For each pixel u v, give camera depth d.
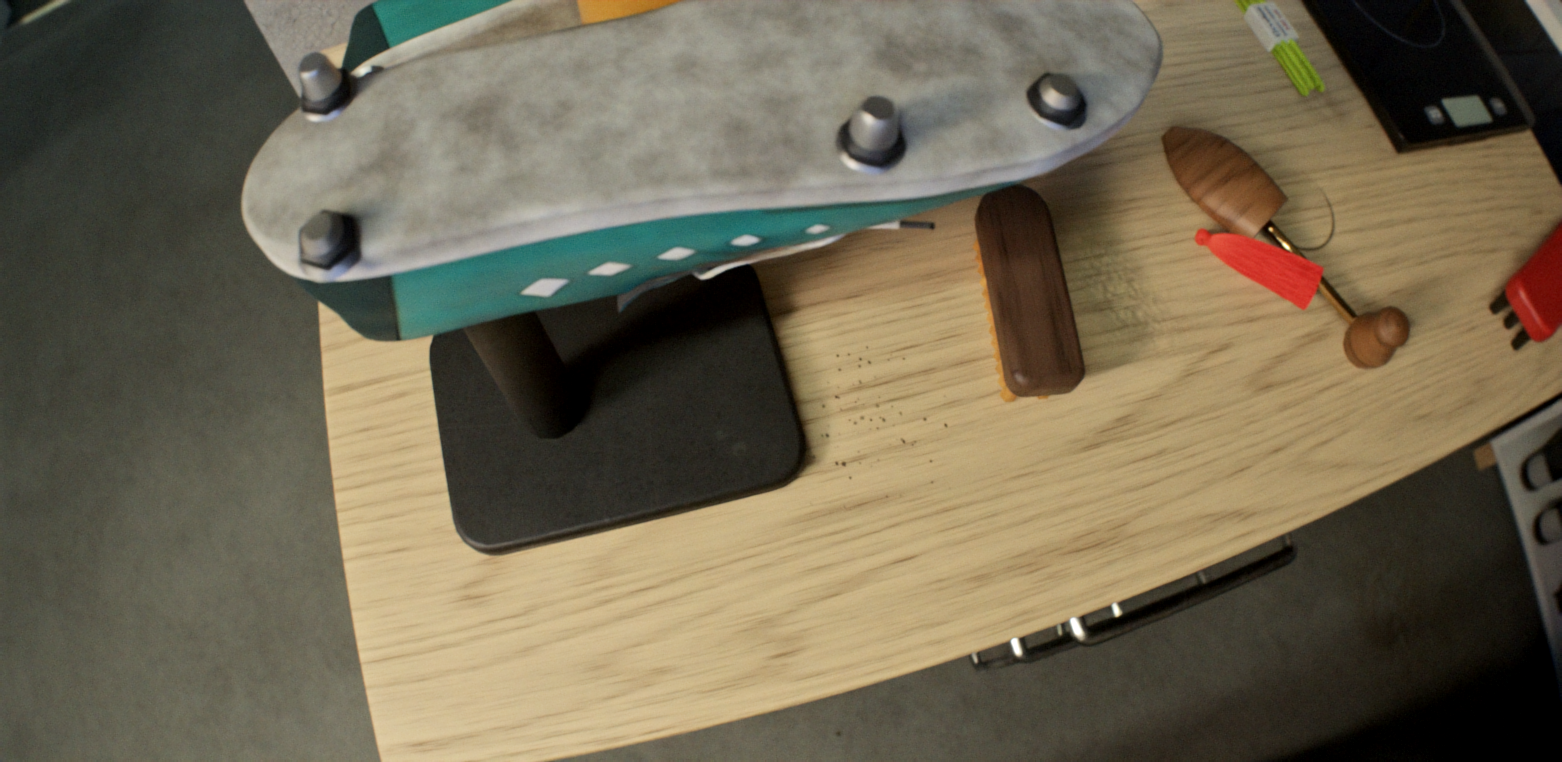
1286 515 0.435
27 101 1.582
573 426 0.429
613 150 0.240
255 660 1.176
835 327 0.469
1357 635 1.224
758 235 0.262
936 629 0.413
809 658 0.408
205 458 1.289
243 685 1.159
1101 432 0.451
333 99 0.238
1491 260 0.503
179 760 1.103
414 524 0.425
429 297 0.255
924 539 0.429
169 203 1.468
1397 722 1.166
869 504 0.435
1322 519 1.298
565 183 0.235
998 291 0.432
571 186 0.235
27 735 1.078
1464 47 0.556
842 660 0.407
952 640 0.412
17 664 1.124
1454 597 1.243
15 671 1.119
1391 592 1.250
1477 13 0.828
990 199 0.450
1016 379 0.417
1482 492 1.314
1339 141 0.531
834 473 0.441
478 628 0.407
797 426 0.435
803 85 0.250
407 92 0.245
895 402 0.455
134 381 1.333
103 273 1.411
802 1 0.262
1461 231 0.511
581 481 0.421
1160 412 0.456
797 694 0.401
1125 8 0.282
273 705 1.152
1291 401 0.460
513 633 0.407
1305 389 0.463
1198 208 0.504
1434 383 0.466
